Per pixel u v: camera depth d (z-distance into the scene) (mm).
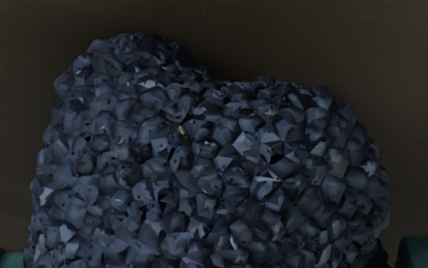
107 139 134
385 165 172
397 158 171
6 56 162
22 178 173
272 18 159
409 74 164
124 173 132
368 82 165
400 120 168
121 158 133
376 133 169
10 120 168
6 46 161
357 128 141
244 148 134
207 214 130
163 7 158
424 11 159
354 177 137
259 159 133
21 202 175
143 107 136
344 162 136
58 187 137
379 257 160
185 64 148
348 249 139
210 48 162
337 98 146
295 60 163
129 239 130
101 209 132
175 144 134
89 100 140
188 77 141
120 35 152
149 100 137
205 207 130
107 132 136
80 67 150
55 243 136
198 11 159
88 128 137
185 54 153
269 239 132
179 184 132
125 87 140
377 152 146
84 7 158
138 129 135
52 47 161
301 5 158
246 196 132
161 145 133
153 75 142
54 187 137
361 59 163
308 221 135
